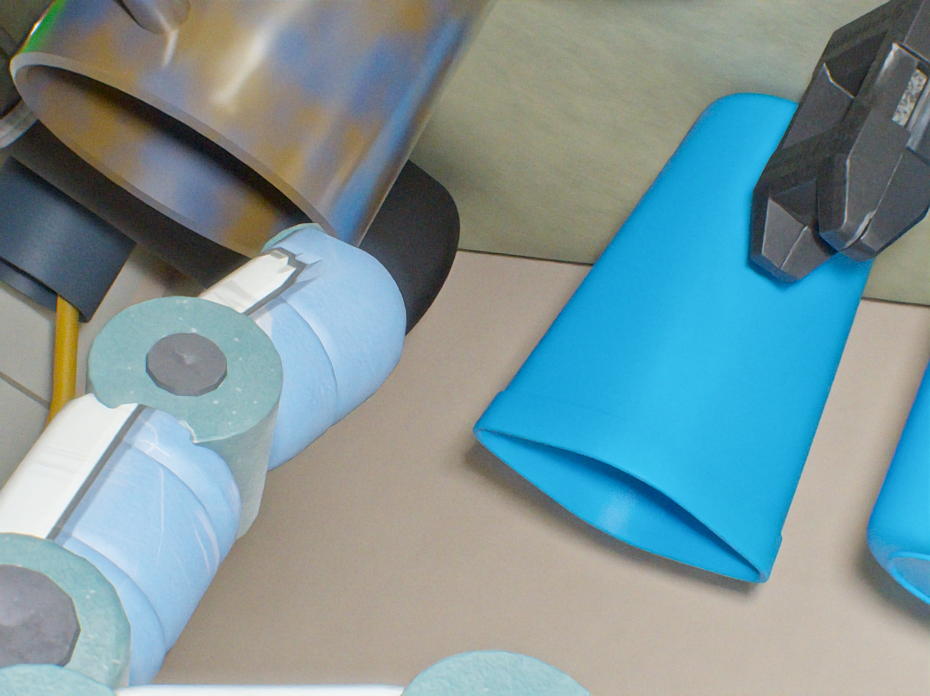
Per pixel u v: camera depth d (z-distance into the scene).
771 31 0.367
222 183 0.380
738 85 0.399
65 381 0.645
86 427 0.127
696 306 0.364
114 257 0.635
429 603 0.563
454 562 0.566
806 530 0.471
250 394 0.133
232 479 0.131
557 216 0.545
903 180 0.310
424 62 0.334
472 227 0.599
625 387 0.359
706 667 0.468
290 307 0.140
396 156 0.338
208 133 0.307
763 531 0.368
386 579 0.586
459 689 0.107
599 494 0.419
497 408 0.380
